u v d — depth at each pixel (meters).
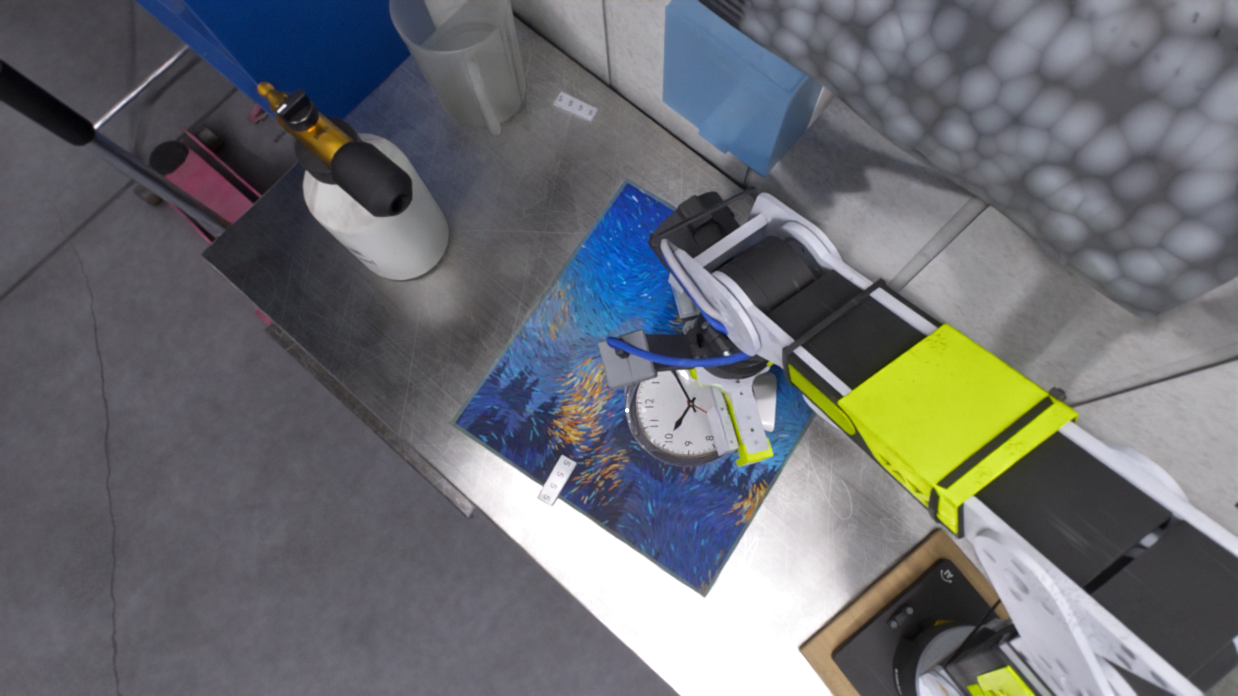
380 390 0.762
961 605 0.684
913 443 0.339
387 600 1.550
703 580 0.711
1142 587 0.277
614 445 0.744
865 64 0.289
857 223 0.714
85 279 1.729
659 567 0.715
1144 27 0.235
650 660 0.697
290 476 1.614
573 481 0.735
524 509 0.732
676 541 0.720
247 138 1.815
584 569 0.717
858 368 0.378
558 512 0.731
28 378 1.673
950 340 0.368
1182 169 0.243
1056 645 0.312
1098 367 0.630
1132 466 0.305
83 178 1.792
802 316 0.411
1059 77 0.249
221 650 1.529
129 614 1.549
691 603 0.709
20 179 1.793
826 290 0.418
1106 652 0.284
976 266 0.636
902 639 0.673
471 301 0.785
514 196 0.814
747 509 0.727
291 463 1.621
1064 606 0.287
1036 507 0.308
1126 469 0.305
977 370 0.352
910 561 0.708
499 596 1.549
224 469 1.619
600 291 0.784
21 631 1.543
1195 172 0.241
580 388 0.758
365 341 0.775
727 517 0.726
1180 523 0.287
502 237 0.802
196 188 1.674
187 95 1.845
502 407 0.754
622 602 0.710
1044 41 0.247
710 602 0.709
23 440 1.639
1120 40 0.237
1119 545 0.290
